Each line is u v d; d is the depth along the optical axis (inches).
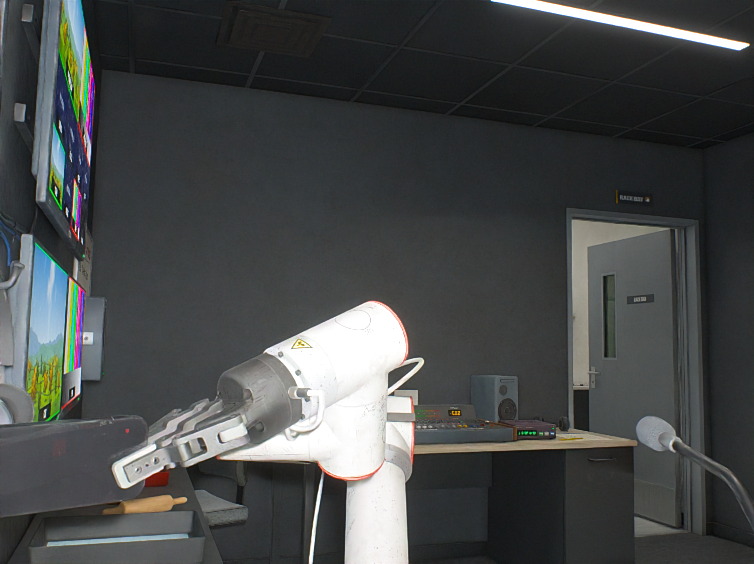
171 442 23.13
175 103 147.44
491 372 165.37
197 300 145.35
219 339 146.07
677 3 112.05
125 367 139.72
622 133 179.32
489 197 169.32
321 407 24.64
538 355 169.79
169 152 146.16
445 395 161.13
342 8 116.09
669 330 192.54
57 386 62.55
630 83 146.05
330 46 130.91
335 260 155.60
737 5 112.16
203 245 146.72
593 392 223.32
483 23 120.53
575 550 131.74
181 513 65.03
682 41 125.74
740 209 178.70
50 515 70.98
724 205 183.76
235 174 150.18
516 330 168.47
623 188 182.18
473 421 144.31
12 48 50.61
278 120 154.26
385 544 38.47
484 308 166.26
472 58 135.02
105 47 132.69
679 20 117.79
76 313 78.18
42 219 70.57
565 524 131.64
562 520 132.49
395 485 41.75
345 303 155.46
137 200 143.28
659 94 151.90
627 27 119.71
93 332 92.04
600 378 220.30
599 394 220.37
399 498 41.32
